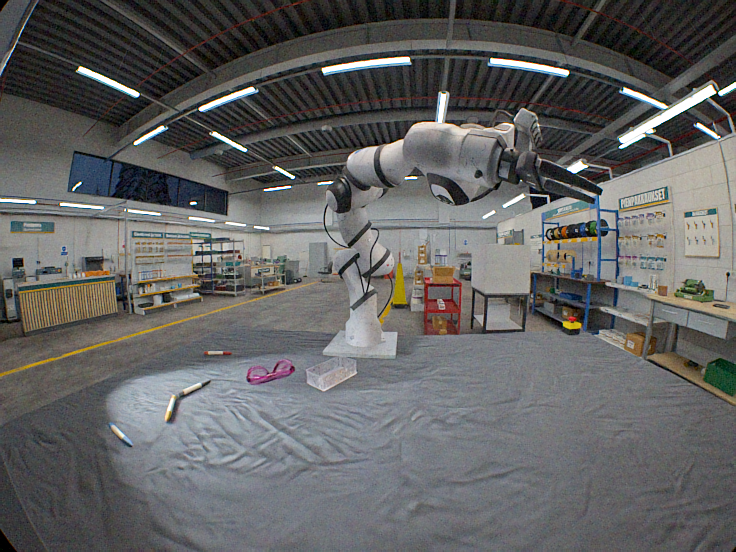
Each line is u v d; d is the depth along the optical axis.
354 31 3.599
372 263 0.955
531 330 3.709
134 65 2.931
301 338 1.120
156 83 3.803
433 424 0.508
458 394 0.630
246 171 10.848
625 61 2.569
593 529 0.153
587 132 5.467
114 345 2.481
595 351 0.762
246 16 2.852
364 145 9.595
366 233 0.917
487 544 0.197
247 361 0.829
